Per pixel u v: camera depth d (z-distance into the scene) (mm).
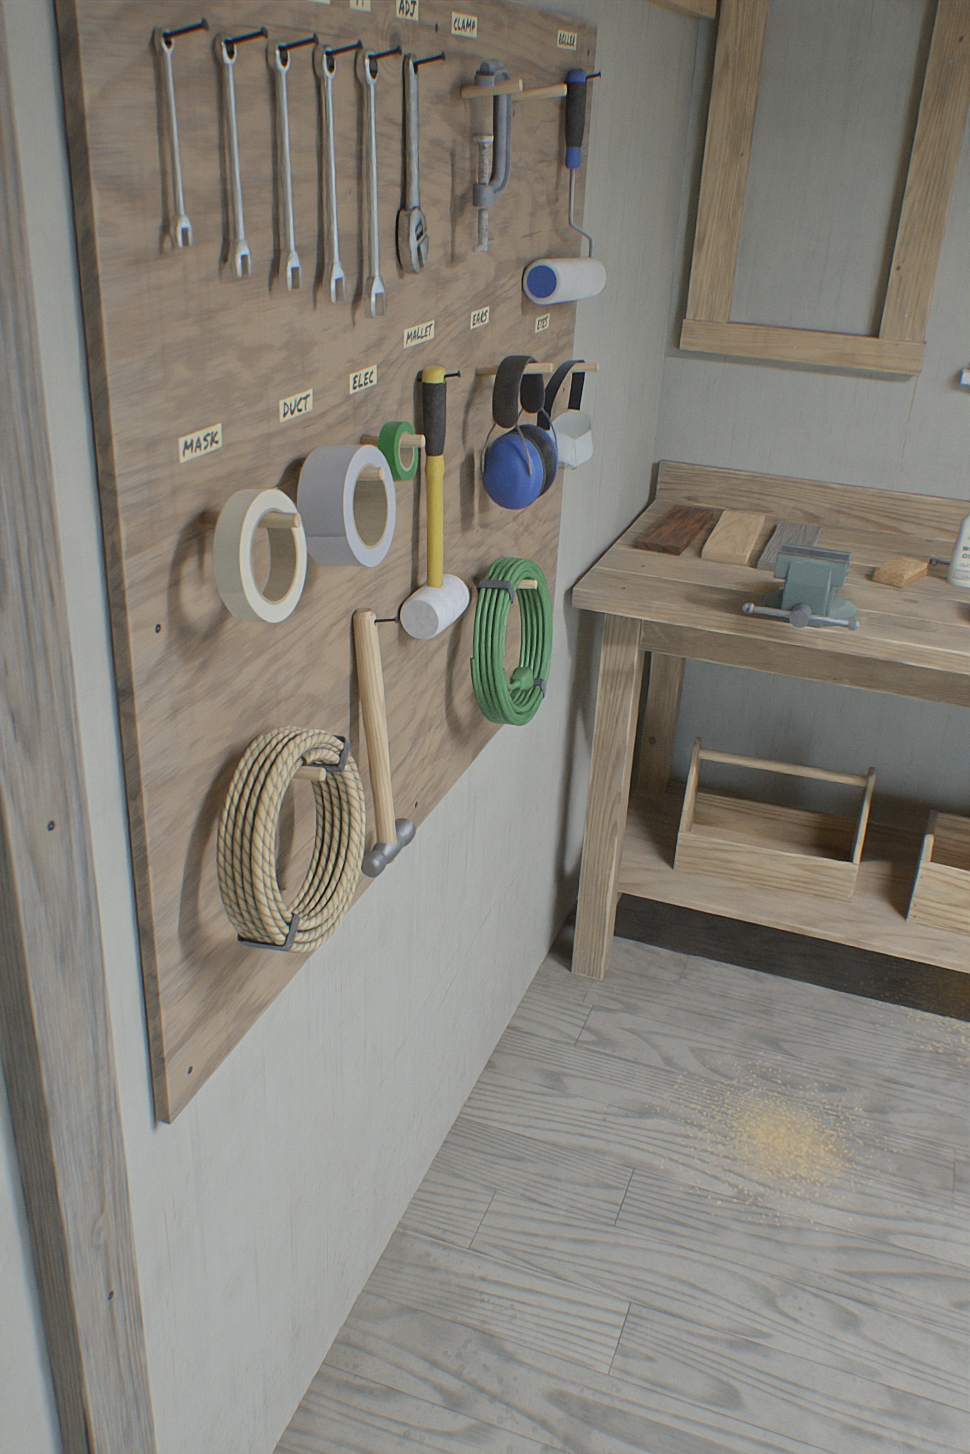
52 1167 1035
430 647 1688
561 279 1730
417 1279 2044
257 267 1095
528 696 1880
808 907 2690
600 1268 2081
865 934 2610
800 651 2323
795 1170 2296
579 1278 2061
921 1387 1913
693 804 2874
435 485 1510
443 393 1466
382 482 1249
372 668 1441
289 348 1175
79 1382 1153
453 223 1484
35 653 882
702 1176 2272
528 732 2326
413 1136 2128
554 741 2529
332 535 1188
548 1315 1995
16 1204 1060
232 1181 1466
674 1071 2517
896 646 2189
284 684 1300
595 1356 1934
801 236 2605
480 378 1670
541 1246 2115
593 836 2624
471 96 1429
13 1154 1042
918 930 2633
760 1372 1923
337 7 1138
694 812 2943
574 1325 1981
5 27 797
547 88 1556
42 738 908
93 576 993
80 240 892
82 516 965
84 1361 1140
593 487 2430
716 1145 2342
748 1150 2334
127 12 873
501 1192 2216
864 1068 2553
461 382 1608
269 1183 1572
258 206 1078
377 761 1487
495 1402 1857
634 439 2682
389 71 1257
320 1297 1838
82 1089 1049
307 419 1236
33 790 910
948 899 2602
